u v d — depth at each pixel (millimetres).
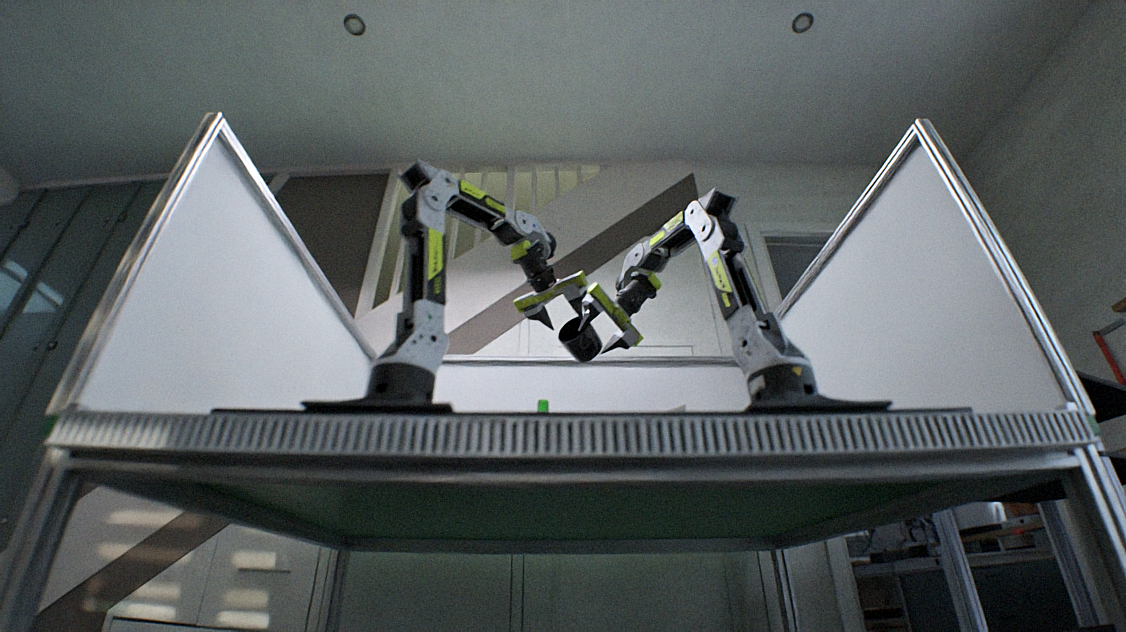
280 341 1131
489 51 1927
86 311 2032
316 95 2087
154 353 743
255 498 871
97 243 2216
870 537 3114
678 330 1917
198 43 1848
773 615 1412
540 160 2424
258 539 1540
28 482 1628
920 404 893
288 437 521
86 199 2400
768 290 1995
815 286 1282
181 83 2001
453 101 2131
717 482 543
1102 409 1062
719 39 1870
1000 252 699
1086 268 1728
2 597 466
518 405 1672
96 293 2081
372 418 532
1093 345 1704
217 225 897
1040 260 1939
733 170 2375
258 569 1460
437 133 2282
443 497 820
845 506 954
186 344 817
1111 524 503
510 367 1745
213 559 1507
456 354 1884
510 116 2202
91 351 607
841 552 1484
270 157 2386
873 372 1038
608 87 2070
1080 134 1717
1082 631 999
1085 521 529
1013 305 691
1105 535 502
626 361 1751
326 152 2369
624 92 2091
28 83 1935
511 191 2317
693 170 2376
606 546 1409
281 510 990
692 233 1014
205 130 833
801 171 2371
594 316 1088
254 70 1969
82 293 2083
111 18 1727
